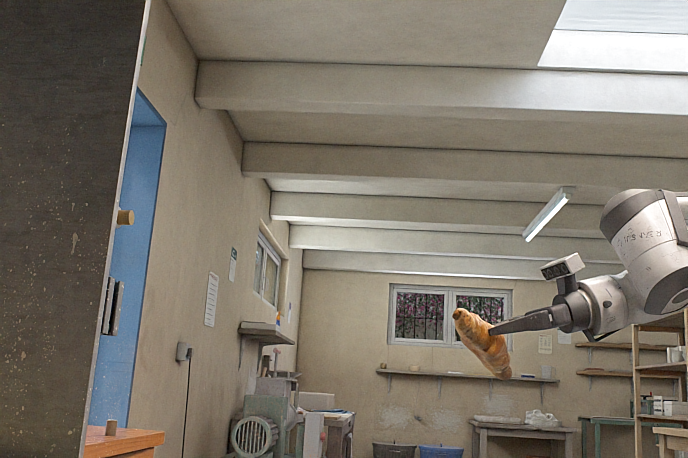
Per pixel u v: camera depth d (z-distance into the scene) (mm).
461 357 7282
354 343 7391
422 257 7425
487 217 5239
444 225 5310
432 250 6320
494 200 5273
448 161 4217
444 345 7403
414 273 7483
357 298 7510
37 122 681
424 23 2826
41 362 620
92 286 635
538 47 2954
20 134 679
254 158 4304
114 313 762
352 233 6409
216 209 3745
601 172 4137
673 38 3111
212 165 3619
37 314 631
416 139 4122
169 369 3049
